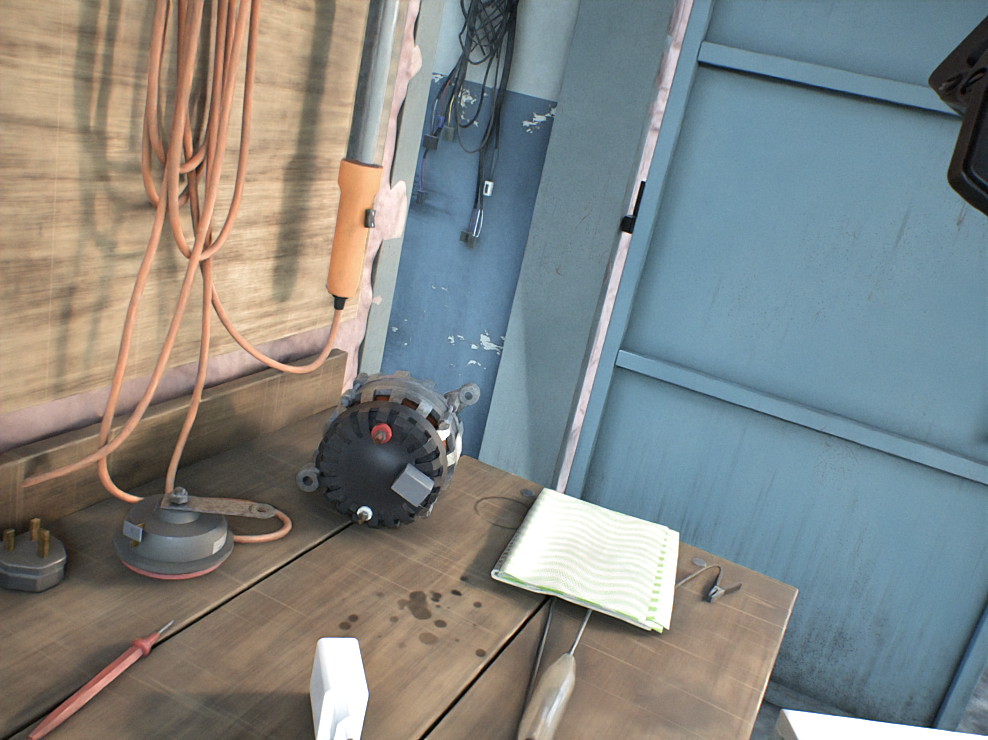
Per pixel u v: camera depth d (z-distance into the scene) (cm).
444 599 79.4
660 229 209.1
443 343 240.6
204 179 78.9
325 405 111.7
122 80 68.0
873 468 204.1
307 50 85.4
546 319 220.1
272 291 92.7
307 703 64.0
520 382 226.8
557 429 225.4
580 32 201.4
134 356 78.4
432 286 238.1
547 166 211.4
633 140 201.7
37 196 64.8
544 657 74.7
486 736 64.7
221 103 74.9
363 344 122.4
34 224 65.3
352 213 90.0
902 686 213.4
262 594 74.6
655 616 82.0
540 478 230.4
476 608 79.2
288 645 69.3
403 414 83.8
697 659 79.1
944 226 187.4
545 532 91.5
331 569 80.1
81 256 69.9
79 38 63.7
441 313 238.8
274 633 70.3
